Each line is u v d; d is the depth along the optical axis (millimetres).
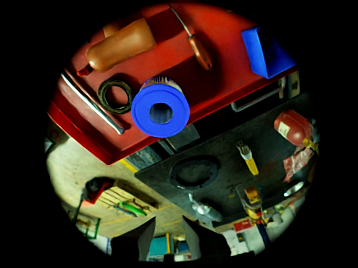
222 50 233
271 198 772
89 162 1672
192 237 128
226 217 842
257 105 837
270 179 584
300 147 452
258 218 586
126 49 175
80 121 286
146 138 341
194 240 121
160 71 246
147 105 206
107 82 231
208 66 240
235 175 506
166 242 4056
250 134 373
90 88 244
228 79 271
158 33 203
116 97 265
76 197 2233
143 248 115
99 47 165
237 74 266
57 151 1476
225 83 276
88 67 213
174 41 215
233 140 379
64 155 1535
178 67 245
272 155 458
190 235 135
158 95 198
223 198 633
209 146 383
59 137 1352
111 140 334
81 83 234
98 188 1740
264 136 387
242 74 267
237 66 255
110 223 3240
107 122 299
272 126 364
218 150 399
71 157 1574
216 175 462
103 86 235
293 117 269
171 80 252
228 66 253
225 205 702
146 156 390
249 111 835
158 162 406
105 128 309
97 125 300
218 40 220
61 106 254
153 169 417
